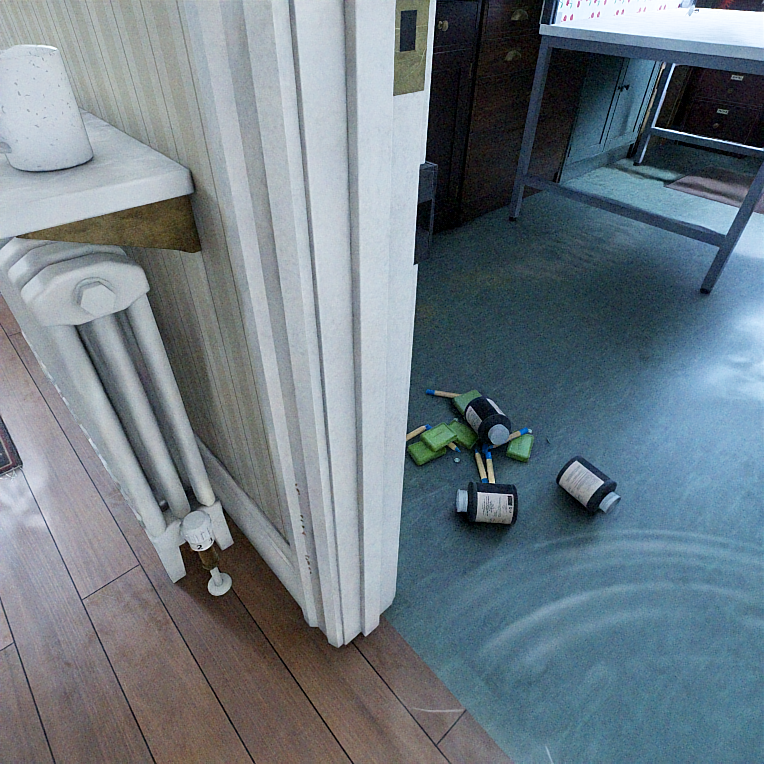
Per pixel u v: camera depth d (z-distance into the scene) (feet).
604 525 3.712
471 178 7.329
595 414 4.609
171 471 2.801
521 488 3.954
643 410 4.662
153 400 2.763
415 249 1.633
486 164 7.403
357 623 2.983
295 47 1.051
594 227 7.788
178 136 1.667
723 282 6.530
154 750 2.632
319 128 1.170
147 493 2.767
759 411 4.681
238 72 1.149
